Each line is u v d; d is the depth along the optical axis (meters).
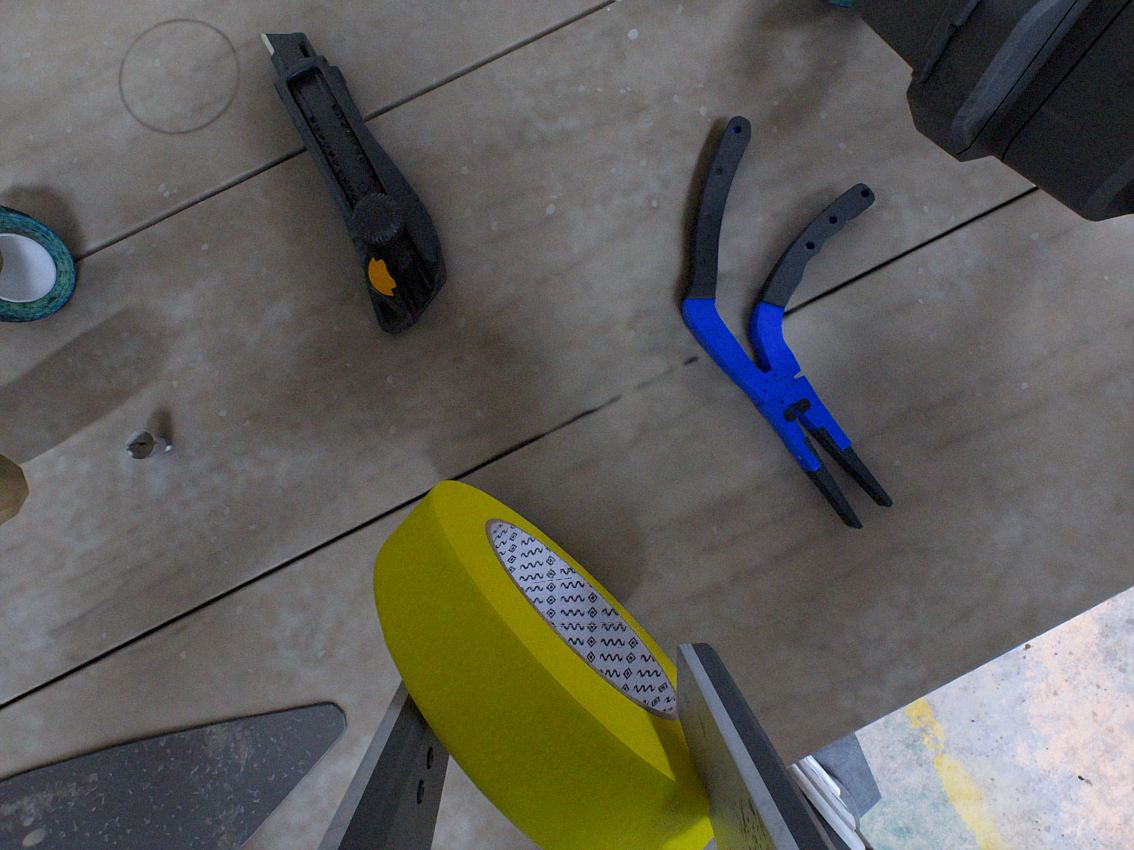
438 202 0.214
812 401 0.194
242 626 0.201
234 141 0.217
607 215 0.213
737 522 0.201
